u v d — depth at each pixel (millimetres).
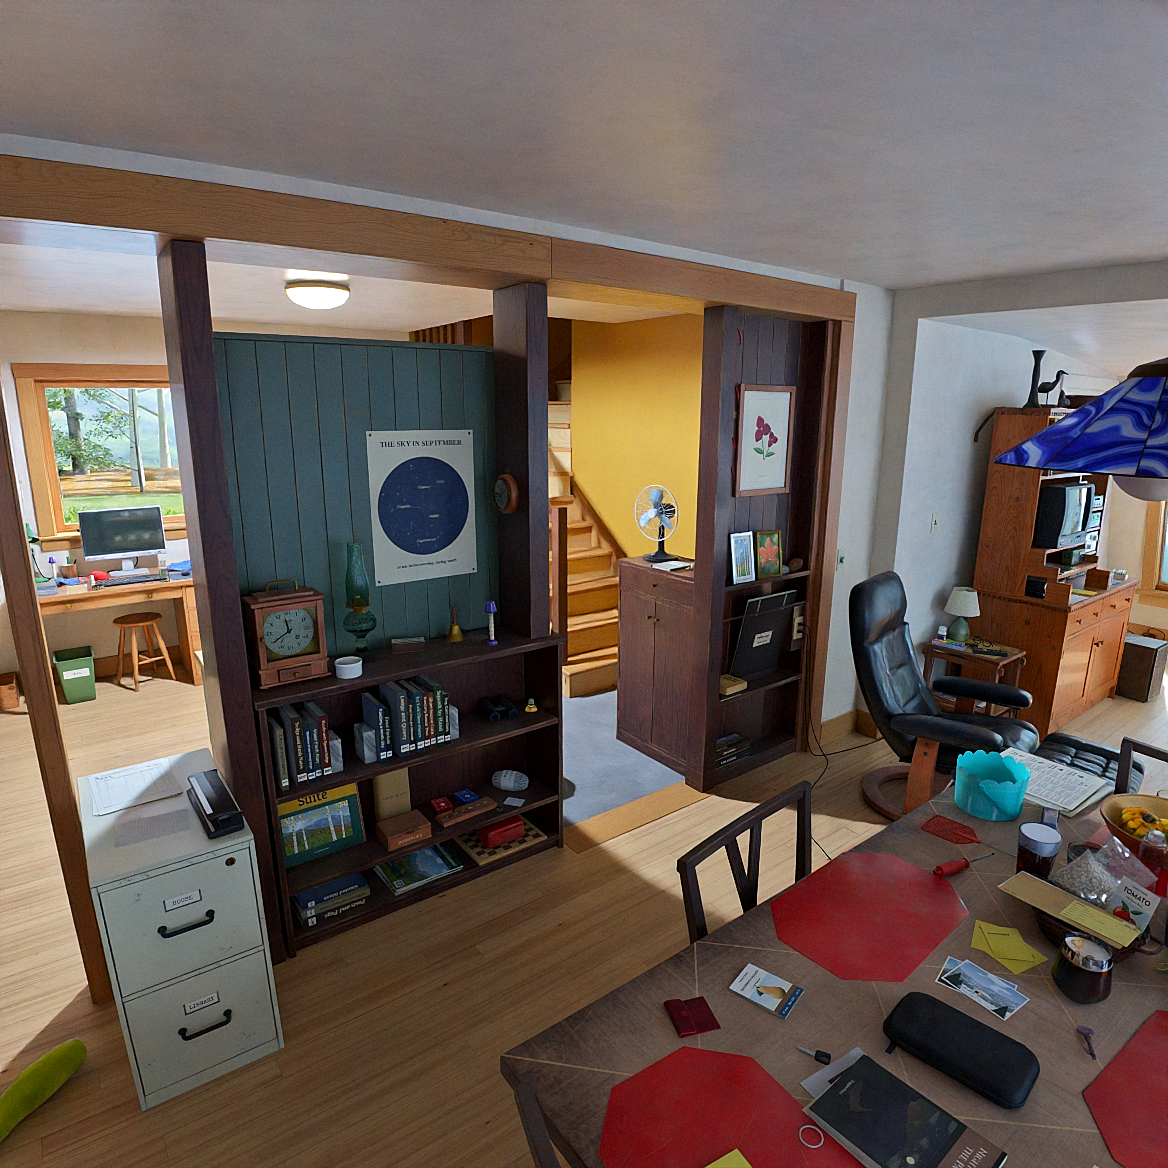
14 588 1874
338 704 2631
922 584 4141
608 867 2963
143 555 4903
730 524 3463
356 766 2521
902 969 1400
